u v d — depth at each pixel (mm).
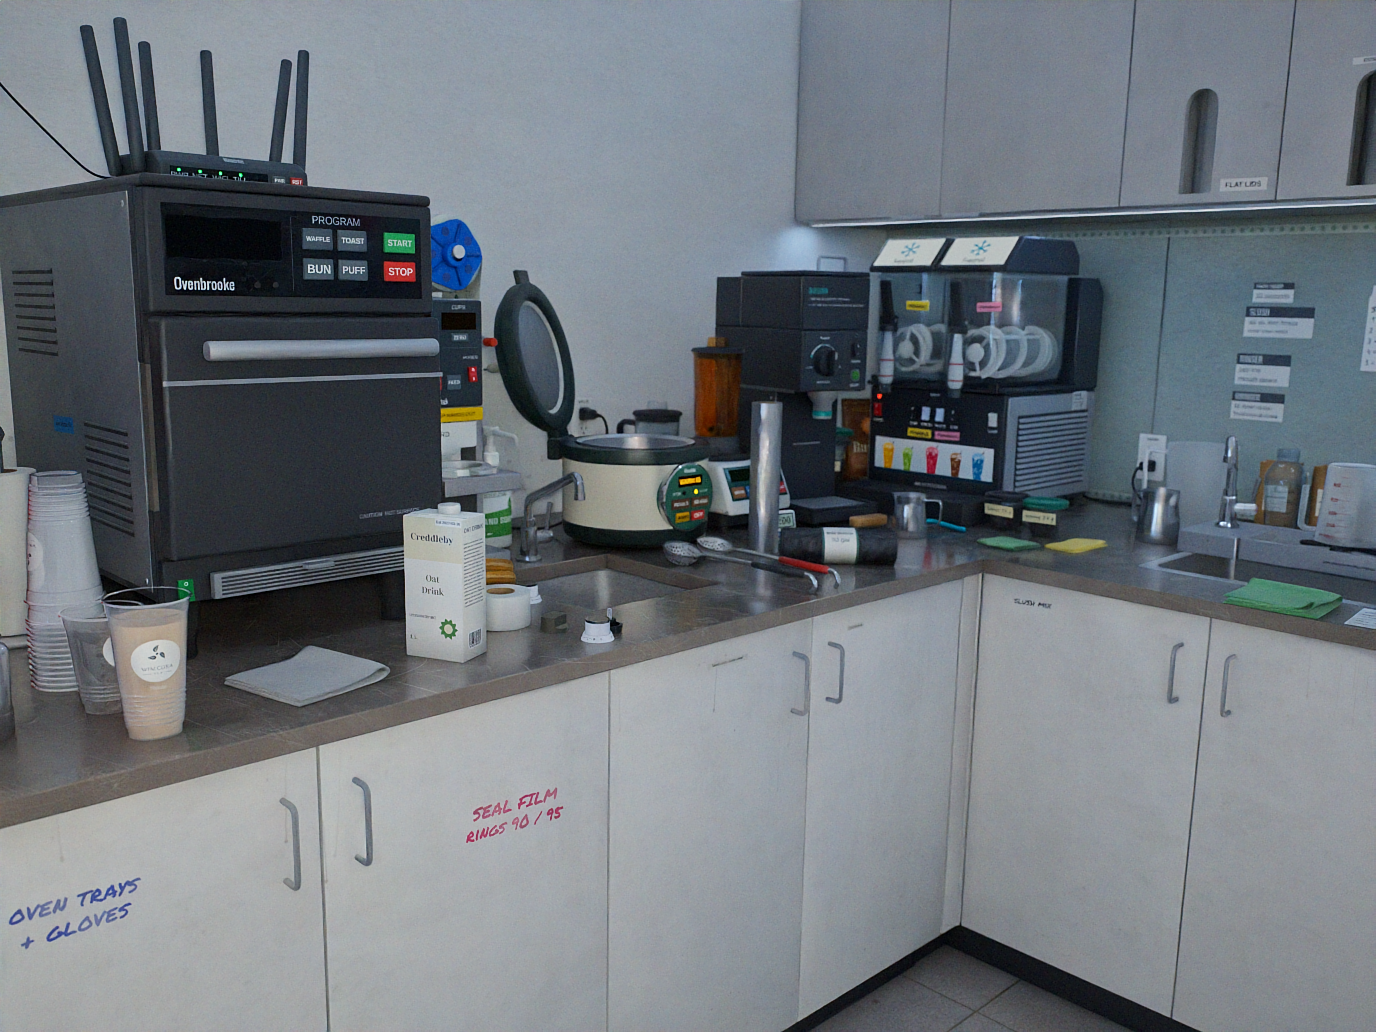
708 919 1994
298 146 1835
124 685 1337
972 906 2541
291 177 1788
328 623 1843
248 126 2207
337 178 2341
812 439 2817
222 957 1396
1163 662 2177
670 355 3022
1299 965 2063
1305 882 2040
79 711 1440
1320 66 2292
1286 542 2518
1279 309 2789
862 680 2202
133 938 1319
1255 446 2863
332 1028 1514
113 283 1571
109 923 1298
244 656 1669
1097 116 2618
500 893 1674
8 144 1942
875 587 2155
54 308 1750
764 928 2104
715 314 3112
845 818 2227
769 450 2363
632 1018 1899
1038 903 2424
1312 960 2047
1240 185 2421
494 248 2614
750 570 2255
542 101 2647
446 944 1621
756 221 3168
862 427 3412
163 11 2077
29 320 1842
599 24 2724
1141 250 3008
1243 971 2135
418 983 1598
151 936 1333
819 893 2203
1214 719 2121
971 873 2534
